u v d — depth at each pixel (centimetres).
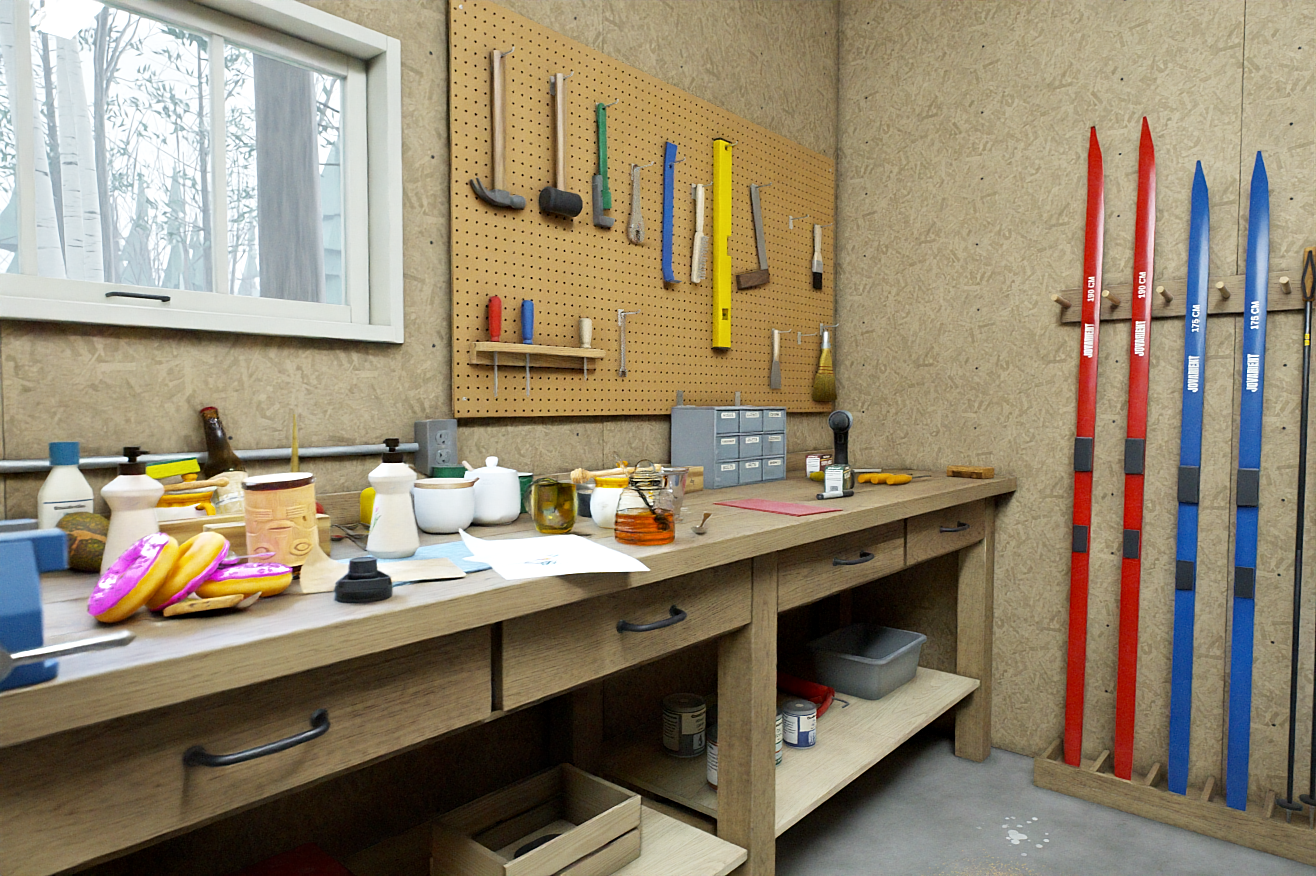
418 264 167.9
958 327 272.8
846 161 297.3
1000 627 266.9
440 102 170.8
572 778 166.7
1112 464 244.2
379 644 90.9
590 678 123.6
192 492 124.5
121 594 83.3
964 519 240.4
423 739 101.5
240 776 84.8
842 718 225.3
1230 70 222.7
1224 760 228.3
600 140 201.2
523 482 170.3
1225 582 226.9
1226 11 222.9
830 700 231.5
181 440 135.0
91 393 125.2
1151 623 238.9
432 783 174.1
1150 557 238.5
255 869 122.4
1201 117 227.3
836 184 299.5
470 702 106.8
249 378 143.0
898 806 229.6
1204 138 227.0
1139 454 230.9
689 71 233.0
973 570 257.0
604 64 203.7
